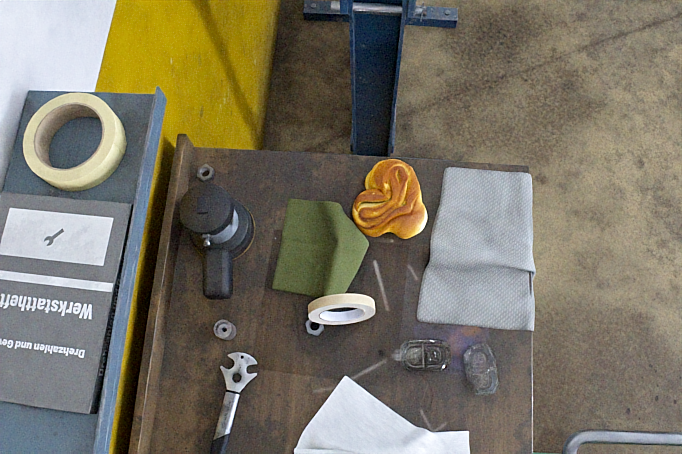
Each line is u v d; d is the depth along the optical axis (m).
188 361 1.053
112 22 0.872
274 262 1.104
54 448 0.548
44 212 0.600
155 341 1.013
